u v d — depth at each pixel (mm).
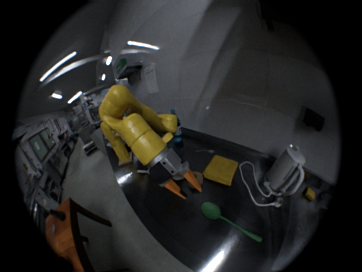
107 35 906
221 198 354
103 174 1687
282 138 318
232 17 145
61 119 3158
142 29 476
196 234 248
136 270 328
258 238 146
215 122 619
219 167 461
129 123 176
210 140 688
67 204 362
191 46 407
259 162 452
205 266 128
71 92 2695
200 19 241
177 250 201
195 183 213
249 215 248
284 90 214
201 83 532
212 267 118
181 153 656
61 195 996
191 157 609
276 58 159
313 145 146
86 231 590
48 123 1621
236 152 568
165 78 702
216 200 353
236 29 191
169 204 375
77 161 2246
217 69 412
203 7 162
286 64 135
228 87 432
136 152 184
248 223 222
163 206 369
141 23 428
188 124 815
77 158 2417
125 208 1076
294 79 141
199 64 460
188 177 209
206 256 164
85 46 853
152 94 941
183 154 645
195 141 748
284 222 130
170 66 600
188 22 289
